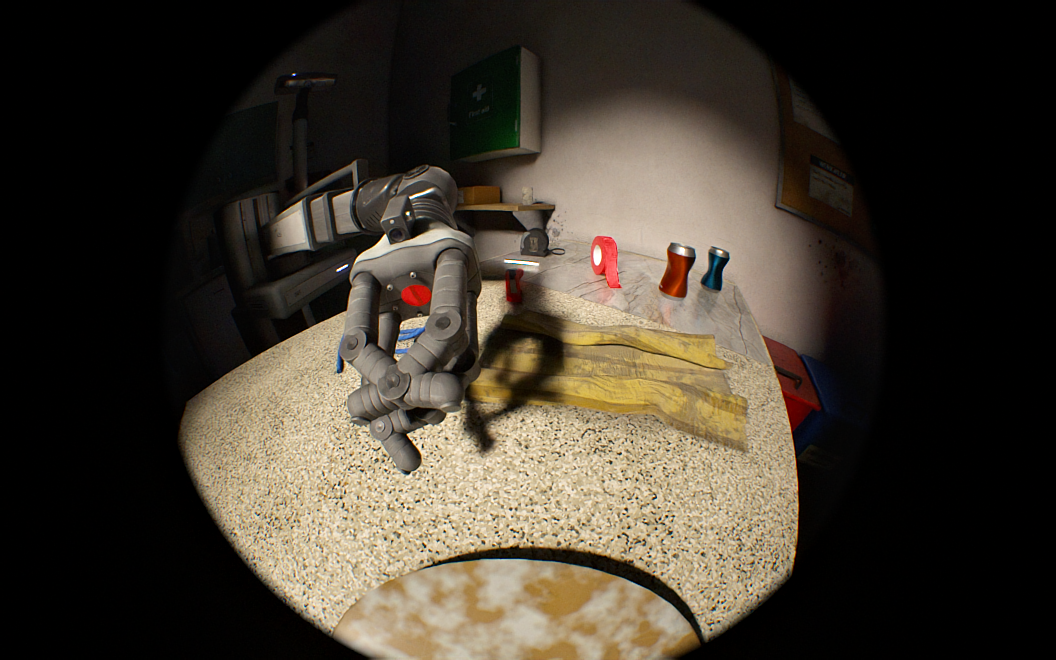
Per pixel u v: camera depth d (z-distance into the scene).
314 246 0.288
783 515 0.072
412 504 0.126
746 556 0.062
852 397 0.224
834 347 0.366
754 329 0.333
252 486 0.084
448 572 0.081
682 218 0.666
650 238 0.773
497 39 0.639
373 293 0.122
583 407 0.196
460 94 0.767
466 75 0.696
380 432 0.109
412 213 0.140
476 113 0.778
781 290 0.502
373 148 1.445
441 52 0.824
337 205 0.248
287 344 0.278
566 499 0.137
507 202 1.101
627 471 0.152
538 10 0.449
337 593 0.050
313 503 0.102
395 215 0.116
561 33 0.500
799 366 0.407
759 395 0.196
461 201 0.986
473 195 0.936
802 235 0.381
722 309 0.405
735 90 0.305
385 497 0.126
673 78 0.417
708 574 0.064
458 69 0.848
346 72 0.839
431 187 0.180
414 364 0.093
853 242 0.211
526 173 0.966
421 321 0.350
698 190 0.586
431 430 0.186
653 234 0.760
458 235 0.140
